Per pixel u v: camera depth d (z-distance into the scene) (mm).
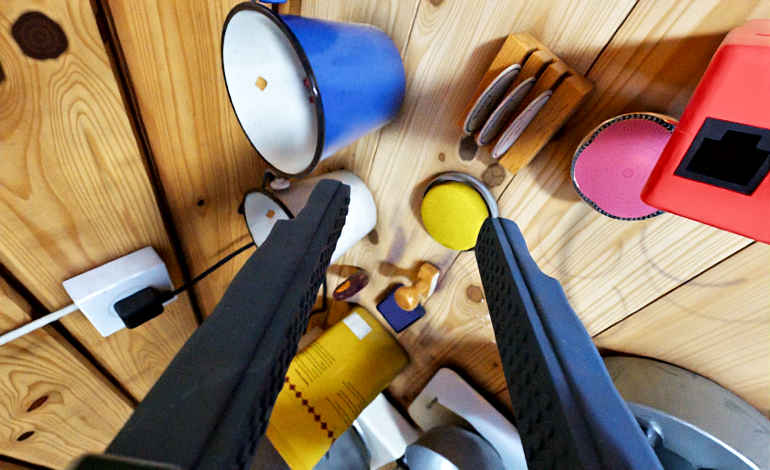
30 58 226
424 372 480
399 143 319
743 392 225
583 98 192
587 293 265
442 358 435
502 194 274
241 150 407
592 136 189
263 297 66
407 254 385
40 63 232
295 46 198
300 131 306
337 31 235
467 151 276
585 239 247
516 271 95
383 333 487
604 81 198
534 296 86
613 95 198
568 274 268
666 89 182
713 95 62
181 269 479
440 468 464
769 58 56
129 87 294
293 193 324
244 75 272
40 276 330
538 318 80
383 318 485
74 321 395
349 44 236
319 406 406
